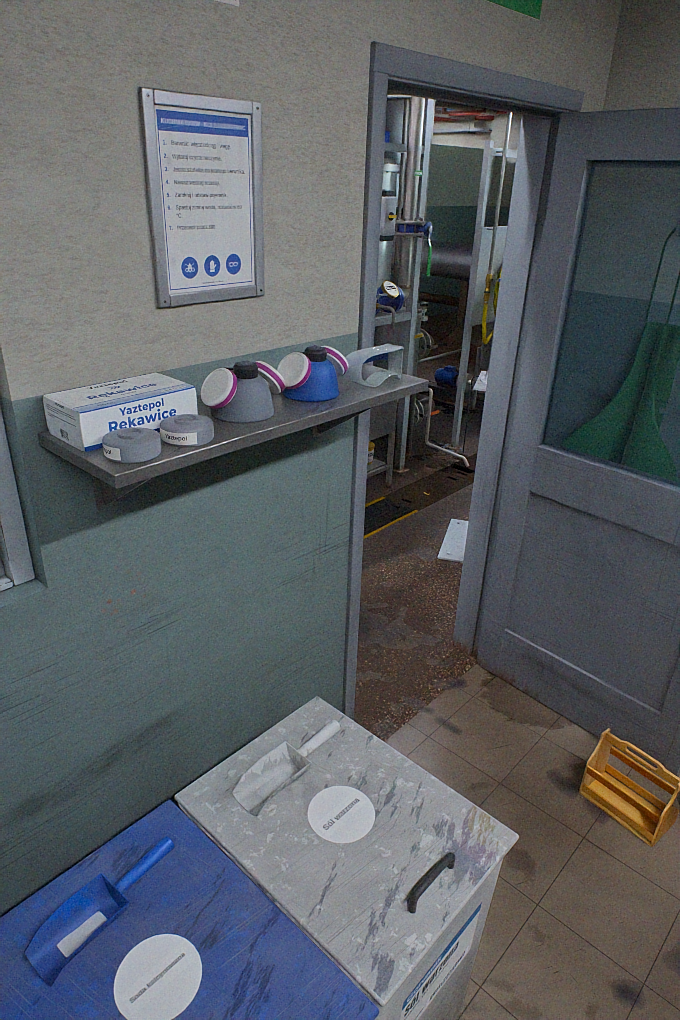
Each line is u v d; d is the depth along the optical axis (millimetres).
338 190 1409
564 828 2127
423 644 2946
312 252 1412
